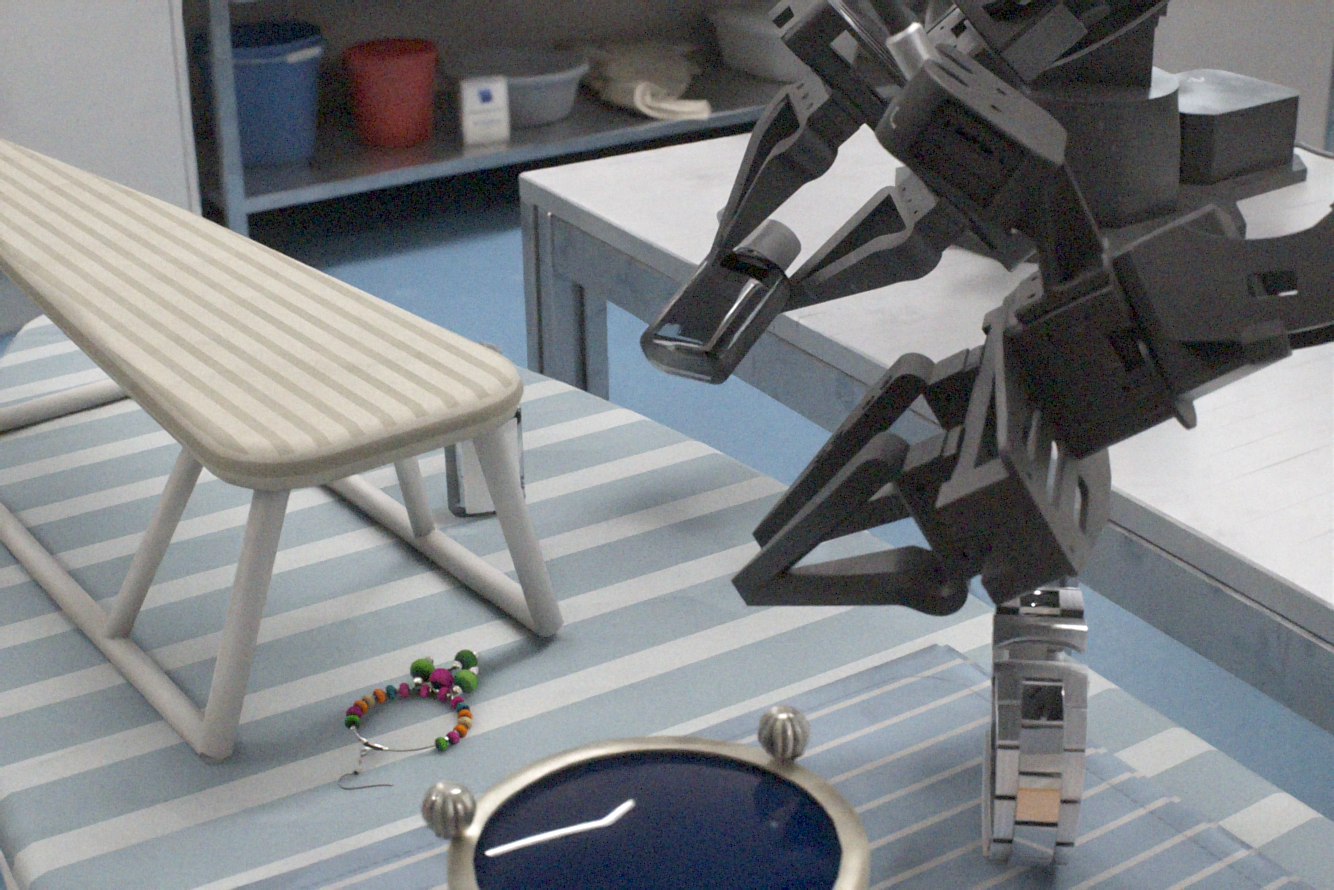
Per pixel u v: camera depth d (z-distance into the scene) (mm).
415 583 746
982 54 741
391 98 3860
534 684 676
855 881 443
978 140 503
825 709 653
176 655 694
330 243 3958
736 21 4422
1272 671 694
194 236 771
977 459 504
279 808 605
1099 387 526
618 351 3368
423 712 659
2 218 804
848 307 940
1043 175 499
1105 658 2379
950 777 613
